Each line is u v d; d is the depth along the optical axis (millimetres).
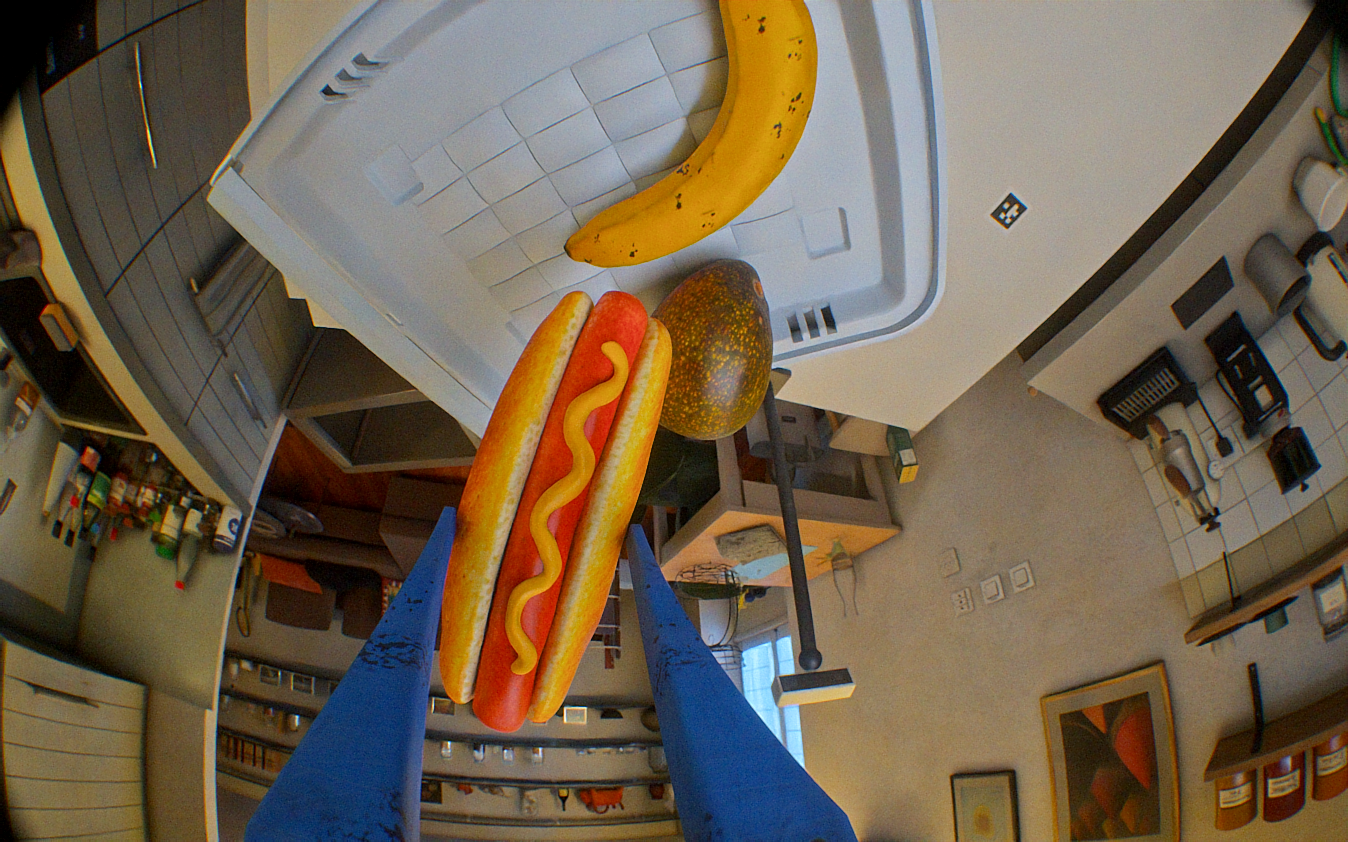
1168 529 759
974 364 674
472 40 121
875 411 780
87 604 529
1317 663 285
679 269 240
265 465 1084
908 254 213
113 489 628
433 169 166
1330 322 260
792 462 1942
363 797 56
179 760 546
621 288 248
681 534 1824
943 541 1521
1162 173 317
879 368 680
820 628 2115
